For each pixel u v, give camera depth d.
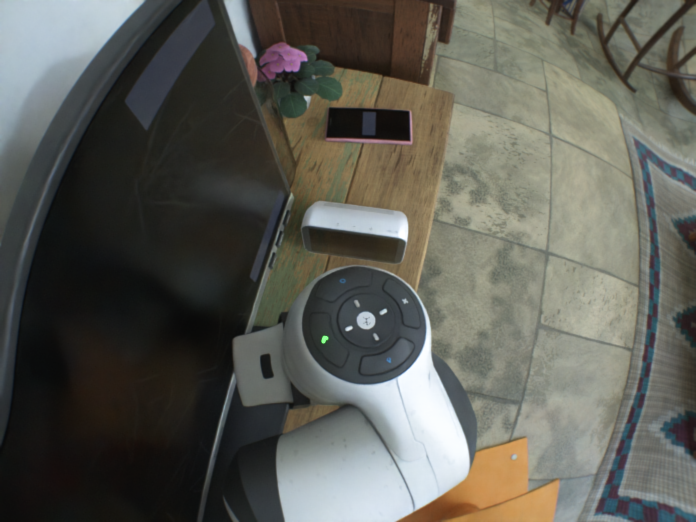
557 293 1.132
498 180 1.237
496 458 1.006
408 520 0.973
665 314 1.064
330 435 0.242
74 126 0.152
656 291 1.095
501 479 0.986
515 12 1.496
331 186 0.663
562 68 1.379
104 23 0.327
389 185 0.658
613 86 1.371
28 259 0.141
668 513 0.869
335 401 0.257
